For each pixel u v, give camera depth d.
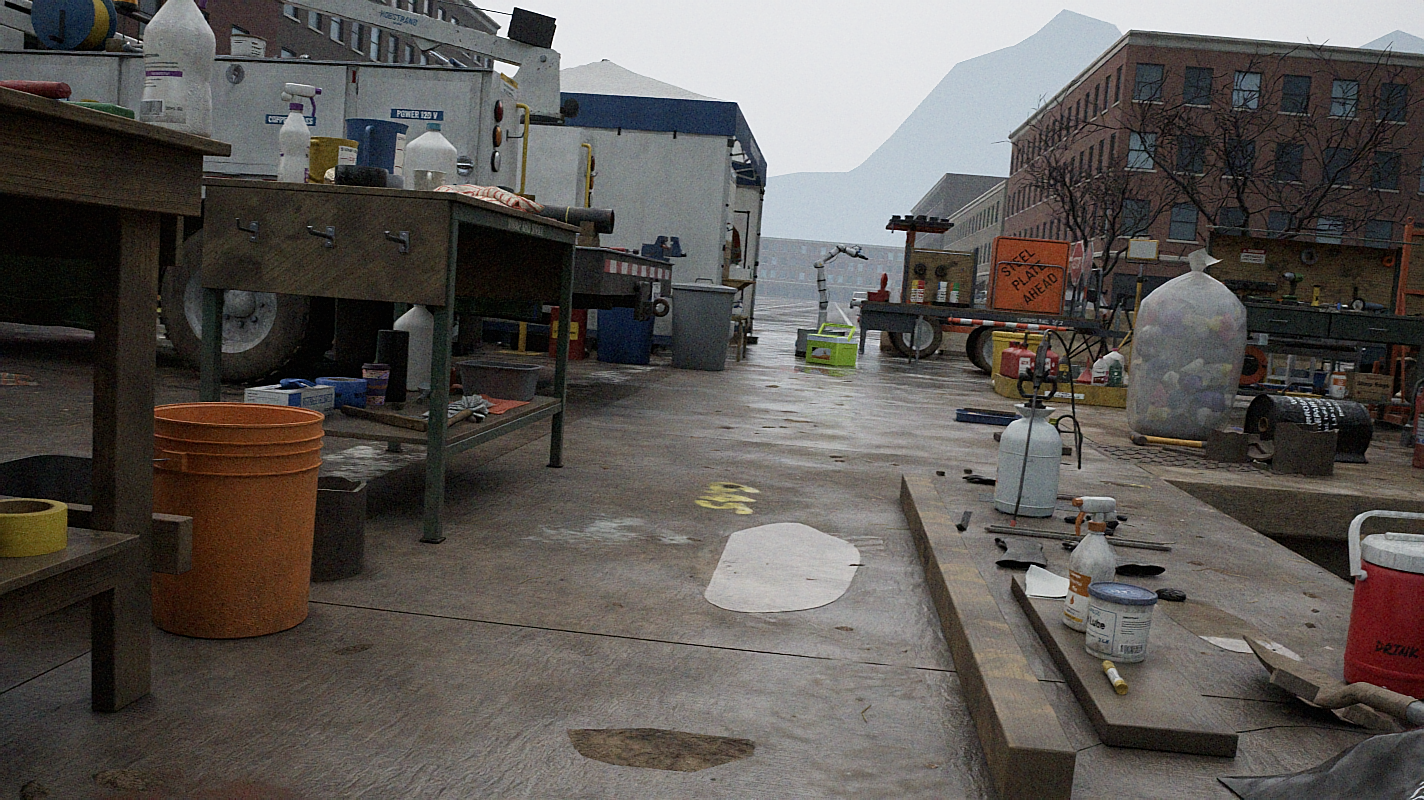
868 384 8.804
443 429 2.608
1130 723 1.681
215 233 2.591
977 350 11.415
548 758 1.496
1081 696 1.856
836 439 5.184
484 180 5.254
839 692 1.840
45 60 5.394
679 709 1.711
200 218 5.921
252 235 2.579
